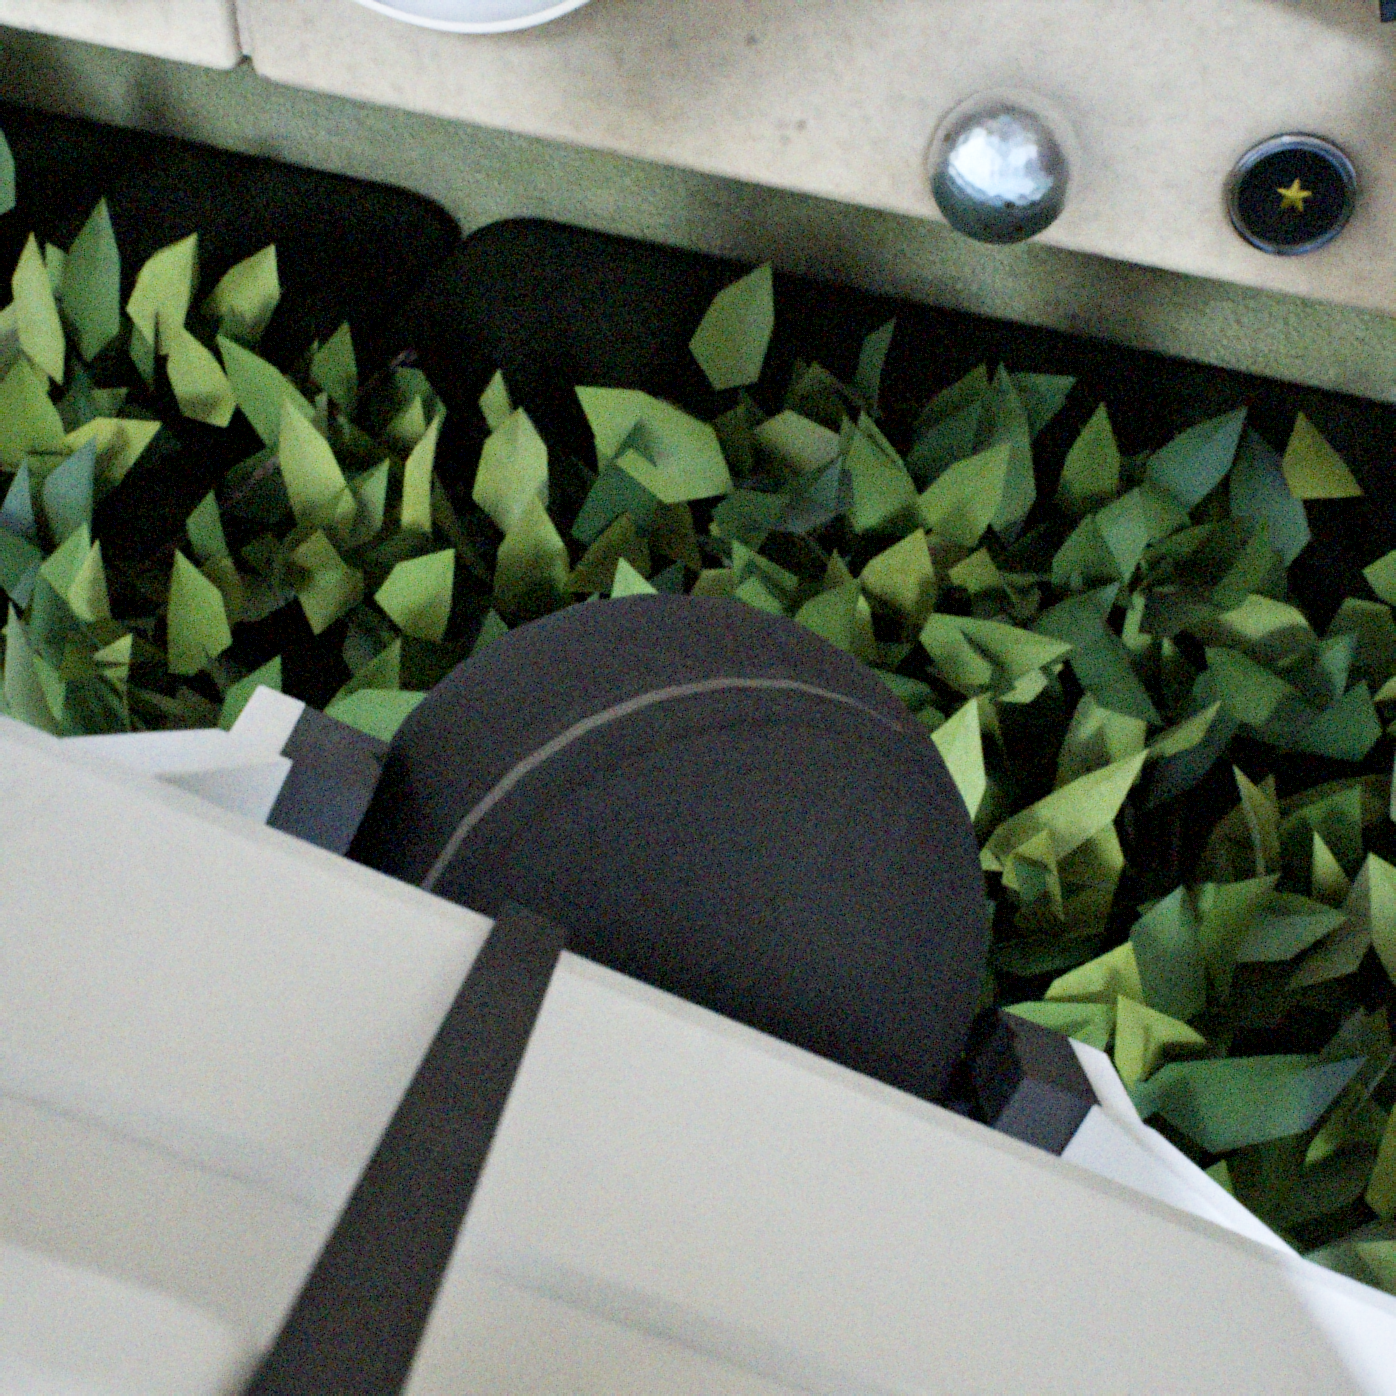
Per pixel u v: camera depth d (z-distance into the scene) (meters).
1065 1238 0.124
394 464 0.879
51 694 0.643
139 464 0.790
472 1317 0.090
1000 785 0.708
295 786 0.156
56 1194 0.084
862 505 0.755
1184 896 0.585
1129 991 0.522
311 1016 0.103
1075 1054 0.183
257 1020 0.100
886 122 0.499
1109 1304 0.119
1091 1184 0.135
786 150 0.515
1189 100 0.468
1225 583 0.716
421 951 0.116
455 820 0.160
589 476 0.902
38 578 0.608
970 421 0.698
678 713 0.160
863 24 0.482
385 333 1.066
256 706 0.162
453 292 1.093
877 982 0.159
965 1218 0.120
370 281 1.119
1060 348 1.089
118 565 0.824
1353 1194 0.512
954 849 0.171
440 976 0.115
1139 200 0.491
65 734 0.597
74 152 1.196
